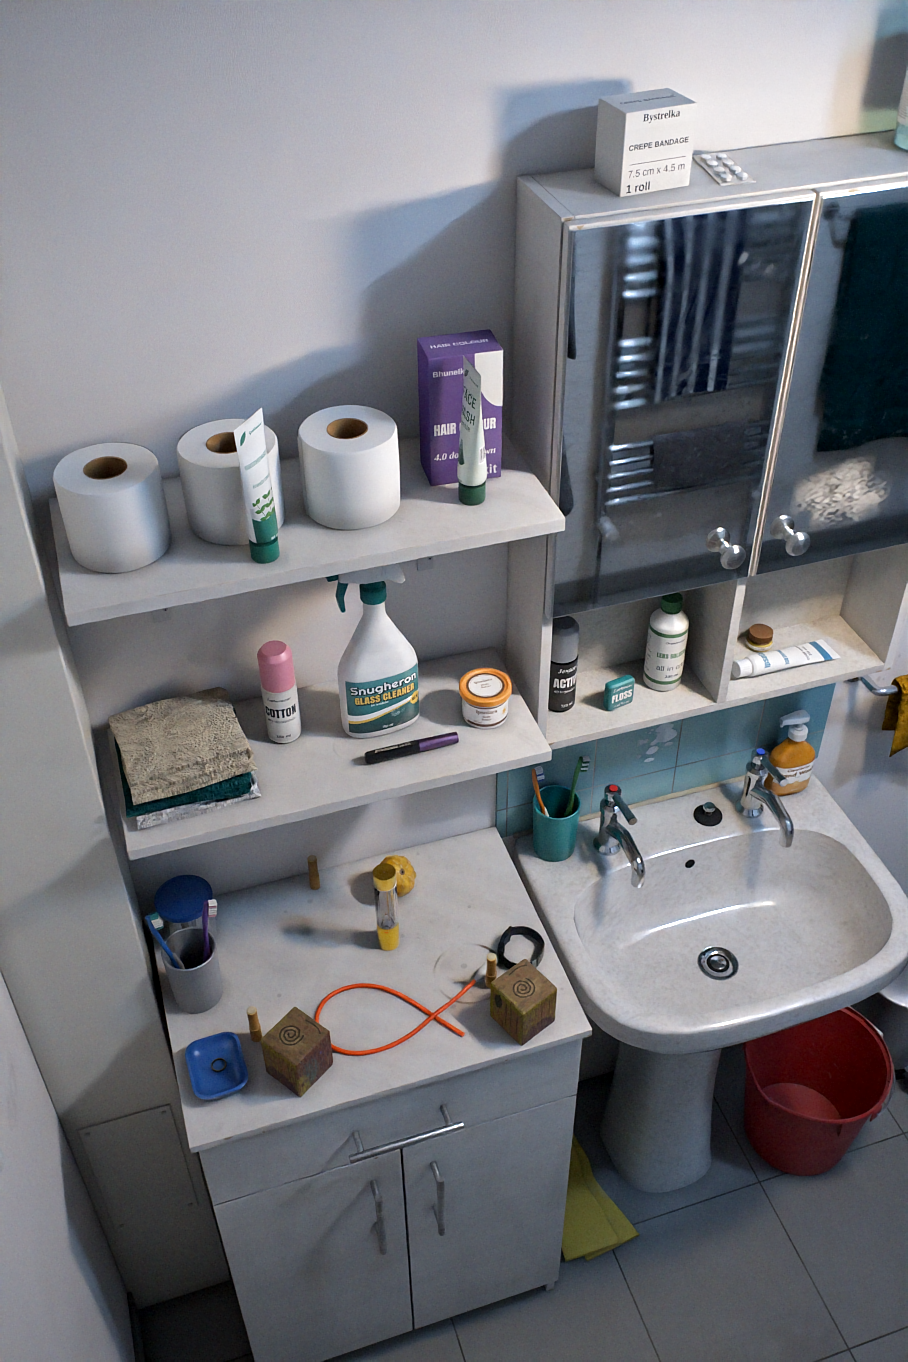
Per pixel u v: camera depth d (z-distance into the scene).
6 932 1.610
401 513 1.420
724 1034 1.810
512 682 1.748
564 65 1.332
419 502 1.437
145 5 1.176
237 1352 2.255
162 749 1.568
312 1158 1.756
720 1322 2.287
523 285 1.438
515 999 1.710
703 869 2.102
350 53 1.258
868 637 1.932
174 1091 1.933
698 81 1.389
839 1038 2.532
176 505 1.437
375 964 1.850
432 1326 2.286
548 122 1.365
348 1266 1.988
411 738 1.664
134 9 1.175
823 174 1.383
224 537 1.365
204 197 1.300
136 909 1.801
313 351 1.444
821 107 1.455
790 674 1.888
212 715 1.613
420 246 1.406
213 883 1.937
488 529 1.394
